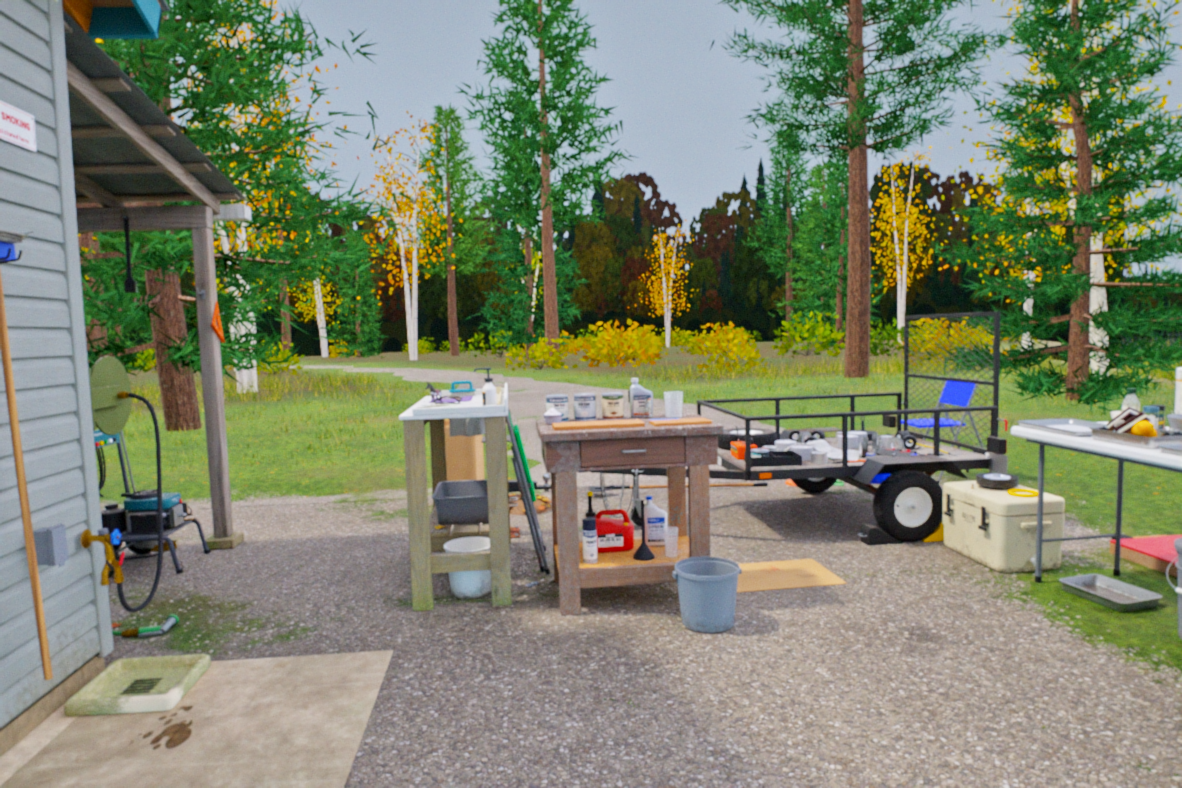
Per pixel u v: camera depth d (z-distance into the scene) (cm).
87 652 265.8
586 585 324.5
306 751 221.1
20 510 232.5
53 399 252.4
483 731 230.3
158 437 295.8
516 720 236.5
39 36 250.5
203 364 439.0
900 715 230.9
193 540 465.8
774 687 253.0
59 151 258.8
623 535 348.6
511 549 428.3
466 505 384.9
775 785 197.9
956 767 202.5
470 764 212.3
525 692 255.2
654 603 336.0
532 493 383.0
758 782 199.6
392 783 204.0
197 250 433.5
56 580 249.6
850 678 257.4
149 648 299.5
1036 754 206.8
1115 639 279.4
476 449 526.2
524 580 373.1
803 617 313.8
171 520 409.1
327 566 405.1
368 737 228.4
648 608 330.1
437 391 388.7
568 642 296.0
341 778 206.8
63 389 259.8
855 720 229.4
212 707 249.3
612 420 336.9
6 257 211.1
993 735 217.6
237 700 254.0
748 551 410.2
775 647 285.0
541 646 292.9
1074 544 401.1
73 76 298.0
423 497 331.1
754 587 351.4
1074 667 258.2
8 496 227.6
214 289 441.8
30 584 236.1
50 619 245.1
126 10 290.1
